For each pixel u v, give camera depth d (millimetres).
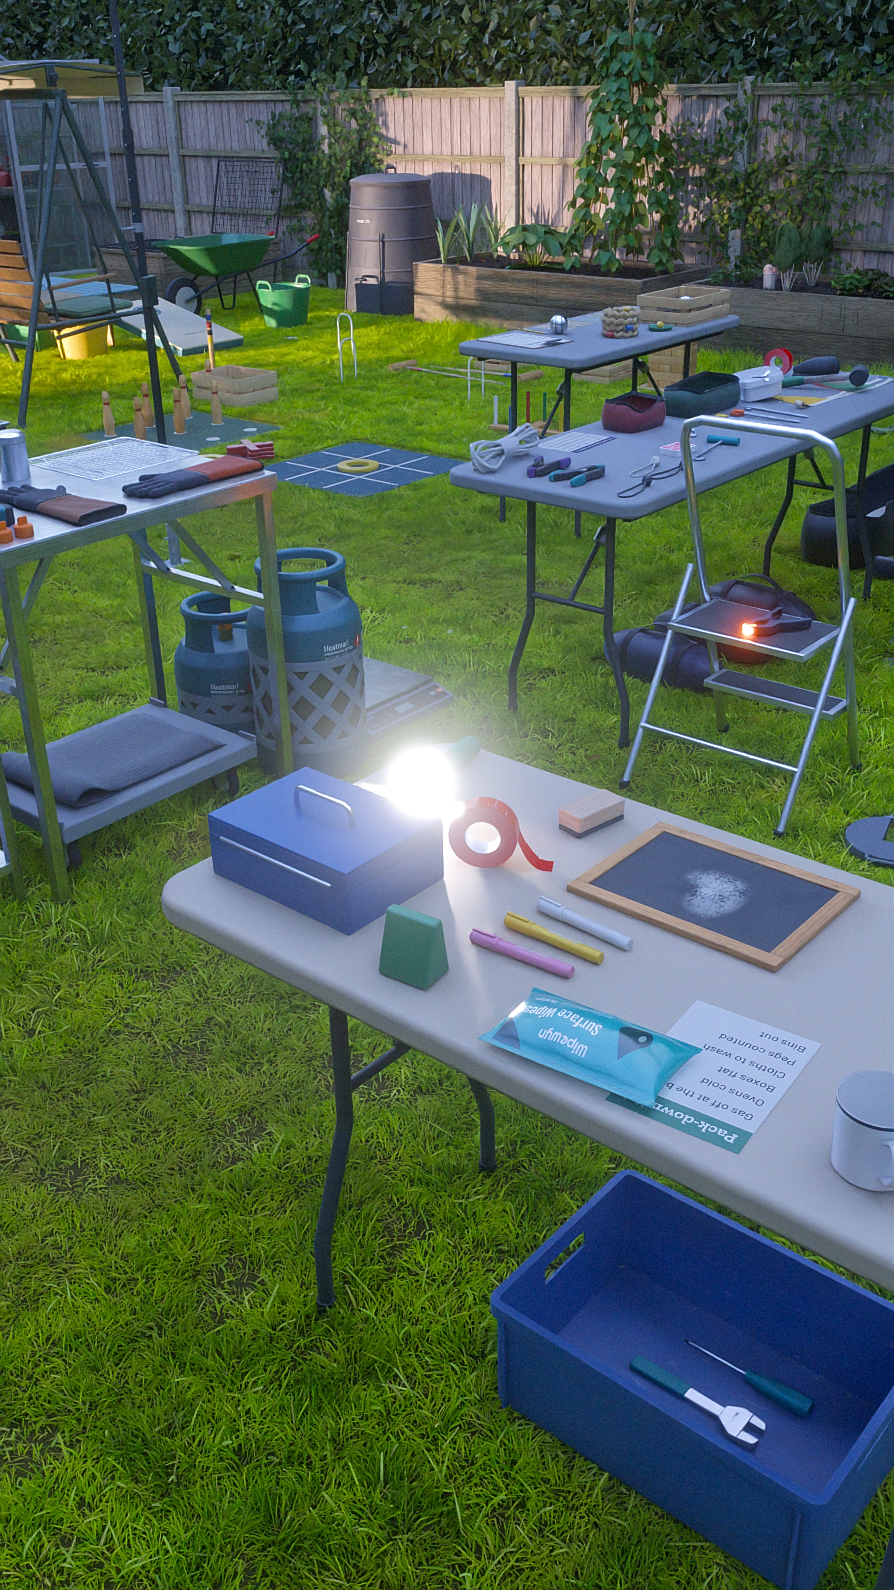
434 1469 1918
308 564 5473
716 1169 1361
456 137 11062
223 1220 2344
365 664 4348
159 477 3234
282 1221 2321
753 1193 1335
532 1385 1938
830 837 3459
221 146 12706
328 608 3622
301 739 3714
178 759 3525
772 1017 1574
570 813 1944
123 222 13921
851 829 3443
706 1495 1776
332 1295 2141
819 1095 1453
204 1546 1825
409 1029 1587
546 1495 1861
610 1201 2115
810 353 8692
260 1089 2625
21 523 2906
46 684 4434
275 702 3594
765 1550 1739
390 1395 2003
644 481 3563
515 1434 1943
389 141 11493
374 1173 2402
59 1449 1959
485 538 5672
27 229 13256
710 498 6107
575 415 7616
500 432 7392
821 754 3832
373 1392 2020
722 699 3916
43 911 3229
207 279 11883
